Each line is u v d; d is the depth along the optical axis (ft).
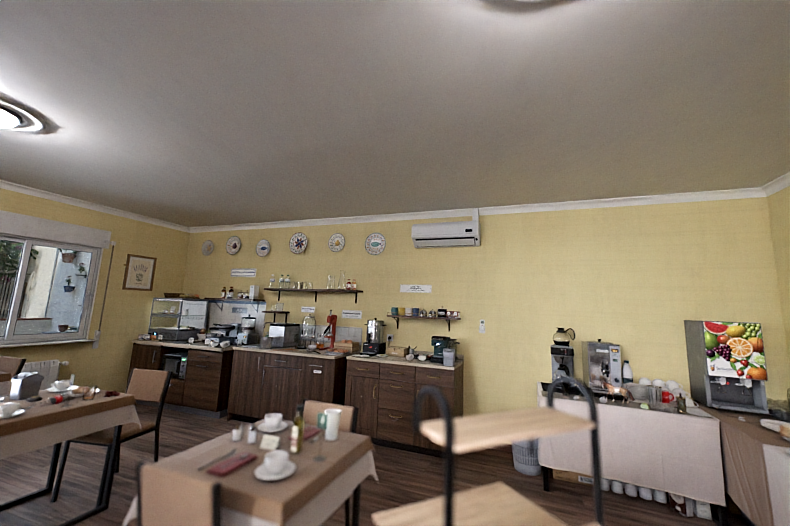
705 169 9.298
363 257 15.110
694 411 8.843
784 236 9.830
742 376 9.116
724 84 5.972
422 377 11.545
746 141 7.816
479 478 9.933
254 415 13.462
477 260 13.288
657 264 11.197
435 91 6.362
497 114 7.025
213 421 13.841
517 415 3.791
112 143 9.096
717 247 10.722
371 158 9.300
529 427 3.413
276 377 13.364
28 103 7.418
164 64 5.970
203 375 14.479
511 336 12.438
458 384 11.862
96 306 15.151
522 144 8.230
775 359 9.896
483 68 5.725
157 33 5.295
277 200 13.413
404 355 13.051
